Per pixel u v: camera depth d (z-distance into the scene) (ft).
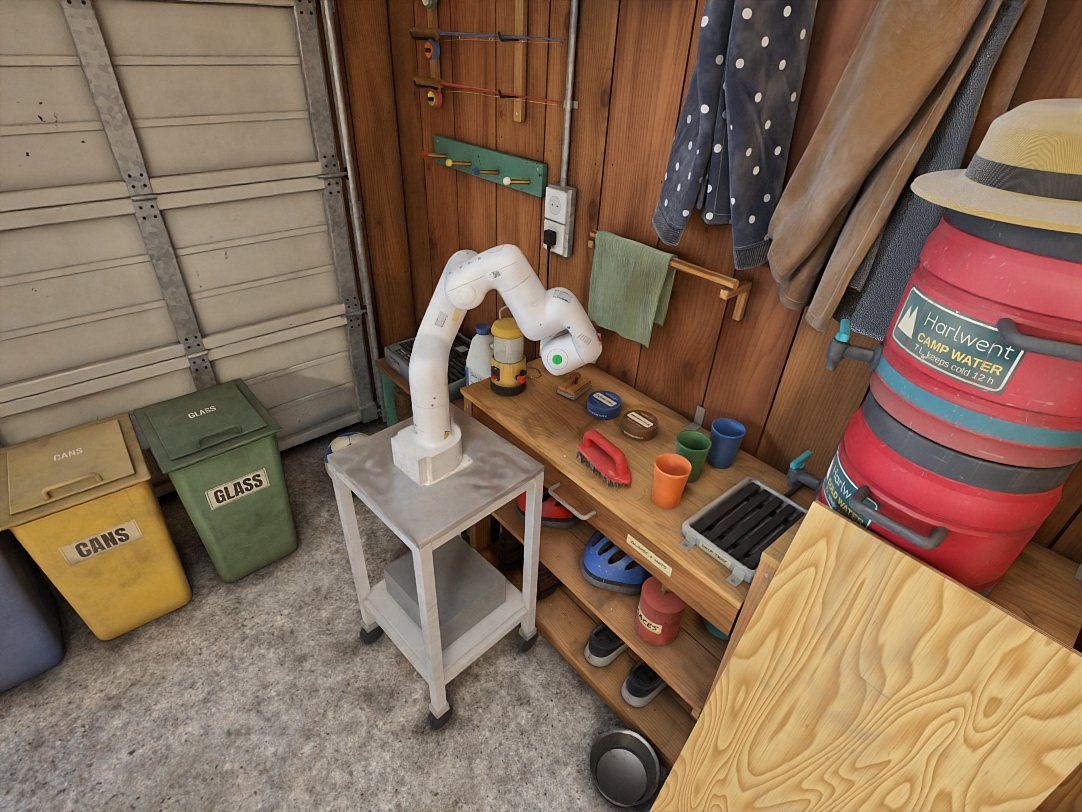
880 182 2.767
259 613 5.740
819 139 3.045
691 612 4.657
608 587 4.693
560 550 5.166
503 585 4.951
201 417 5.535
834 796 2.853
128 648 5.378
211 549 5.685
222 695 5.034
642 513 3.900
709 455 4.345
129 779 4.458
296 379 7.545
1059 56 2.482
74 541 4.748
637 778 4.567
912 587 2.500
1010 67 2.436
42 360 5.656
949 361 2.183
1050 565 3.028
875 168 2.817
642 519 3.851
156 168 5.551
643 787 4.514
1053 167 1.828
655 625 4.257
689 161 3.644
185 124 5.525
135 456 5.055
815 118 3.317
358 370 7.987
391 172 7.190
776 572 2.957
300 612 5.765
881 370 2.526
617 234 4.806
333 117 6.458
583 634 5.459
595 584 4.722
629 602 4.719
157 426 5.391
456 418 4.701
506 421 4.760
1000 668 2.297
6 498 4.570
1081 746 2.138
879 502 2.588
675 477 3.742
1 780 4.424
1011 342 1.898
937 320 2.199
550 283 5.714
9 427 5.730
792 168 3.513
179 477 5.071
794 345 3.896
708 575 3.470
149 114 5.332
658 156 4.235
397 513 3.766
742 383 4.331
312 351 7.511
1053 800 2.721
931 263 2.232
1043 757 2.225
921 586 2.474
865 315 3.035
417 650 4.684
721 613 3.490
